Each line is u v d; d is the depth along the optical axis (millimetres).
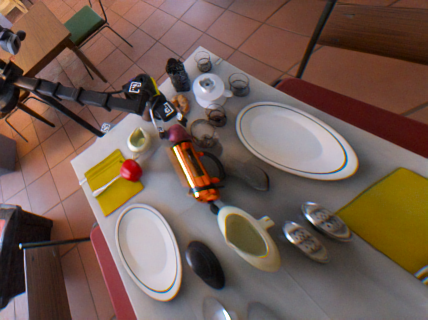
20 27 2204
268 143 586
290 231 447
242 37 1466
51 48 1660
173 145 689
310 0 1339
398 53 637
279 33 1327
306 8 1323
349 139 528
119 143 894
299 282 467
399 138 658
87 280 1168
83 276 1187
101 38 2492
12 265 1098
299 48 1219
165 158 739
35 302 680
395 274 433
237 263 511
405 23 596
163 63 1800
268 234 476
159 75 1757
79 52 1795
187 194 631
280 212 517
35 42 1853
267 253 458
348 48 698
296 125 577
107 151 904
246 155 602
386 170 488
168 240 587
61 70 2580
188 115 783
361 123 699
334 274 455
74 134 1916
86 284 1160
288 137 572
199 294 519
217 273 509
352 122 707
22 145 2200
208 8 1810
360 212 473
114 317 1039
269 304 471
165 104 642
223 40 1552
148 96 597
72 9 3254
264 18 1439
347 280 448
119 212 714
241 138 620
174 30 1924
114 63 2153
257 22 1455
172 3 2127
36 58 1700
